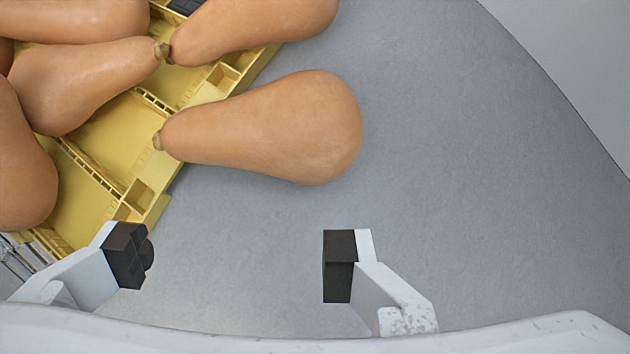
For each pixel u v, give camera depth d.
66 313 0.057
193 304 0.208
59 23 0.172
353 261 0.090
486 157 0.239
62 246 0.198
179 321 0.205
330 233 0.101
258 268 0.216
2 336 0.050
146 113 0.231
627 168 0.239
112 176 0.221
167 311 0.206
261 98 0.177
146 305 0.206
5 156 0.144
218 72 0.225
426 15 0.262
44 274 0.074
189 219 0.220
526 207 0.233
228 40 0.192
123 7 0.186
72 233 0.210
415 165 0.235
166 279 0.210
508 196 0.234
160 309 0.206
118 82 0.183
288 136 0.171
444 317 0.214
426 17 0.261
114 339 0.053
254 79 0.239
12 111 0.139
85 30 0.182
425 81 0.248
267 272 0.216
